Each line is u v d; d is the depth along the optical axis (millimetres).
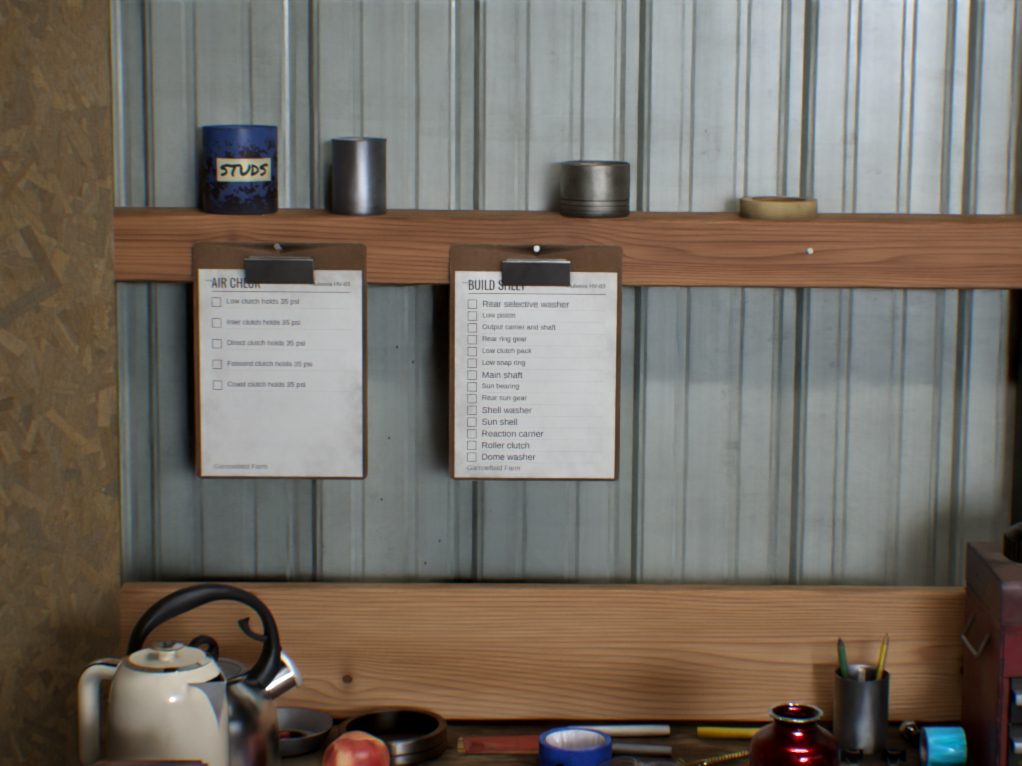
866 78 2973
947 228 2867
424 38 2954
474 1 2966
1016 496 3029
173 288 3000
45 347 2871
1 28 2807
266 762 2666
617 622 2942
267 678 2711
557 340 2873
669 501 3059
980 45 2972
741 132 2984
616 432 2895
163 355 3014
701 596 2938
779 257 2869
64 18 2806
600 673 2952
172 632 2933
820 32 2962
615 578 3086
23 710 2946
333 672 2945
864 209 3000
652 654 2949
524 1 2952
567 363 2878
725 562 3074
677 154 2984
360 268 2856
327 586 2941
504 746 2860
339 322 2865
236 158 2852
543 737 2803
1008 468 3060
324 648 2940
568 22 2954
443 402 3031
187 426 3030
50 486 2900
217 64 2955
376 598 2931
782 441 3068
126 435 3035
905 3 2960
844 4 2957
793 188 3013
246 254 2851
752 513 3063
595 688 2955
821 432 3047
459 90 2981
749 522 3065
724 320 3021
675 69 2966
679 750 2865
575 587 2948
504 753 2846
